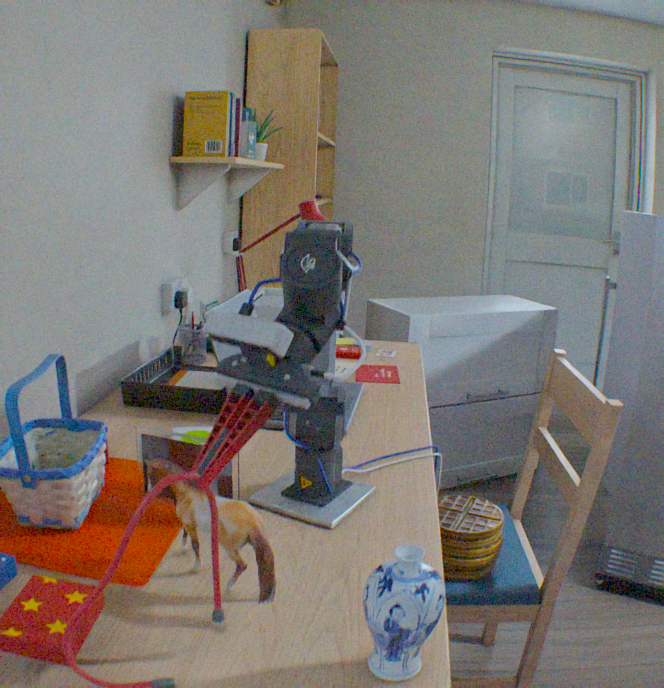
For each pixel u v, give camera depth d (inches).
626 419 92.81
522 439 112.26
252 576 32.68
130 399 56.84
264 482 43.73
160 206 71.71
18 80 40.19
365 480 44.61
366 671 25.63
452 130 134.89
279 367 25.65
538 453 59.27
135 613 28.71
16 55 39.27
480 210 138.13
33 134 43.50
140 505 22.51
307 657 26.49
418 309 101.96
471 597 48.72
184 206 77.06
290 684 24.67
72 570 31.53
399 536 37.25
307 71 101.38
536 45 128.04
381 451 49.66
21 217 43.43
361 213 141.37
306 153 104.55
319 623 28.99
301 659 26.34
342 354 75.60
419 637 24.03
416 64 132.44
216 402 55.57
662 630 66.38
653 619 68.88
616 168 140.92
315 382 40.39
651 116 130.44
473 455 108.35
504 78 139.59
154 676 24.46
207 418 55.07
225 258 102.00
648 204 135.19
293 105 102.95
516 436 111.46
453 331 100.32
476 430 107.28
